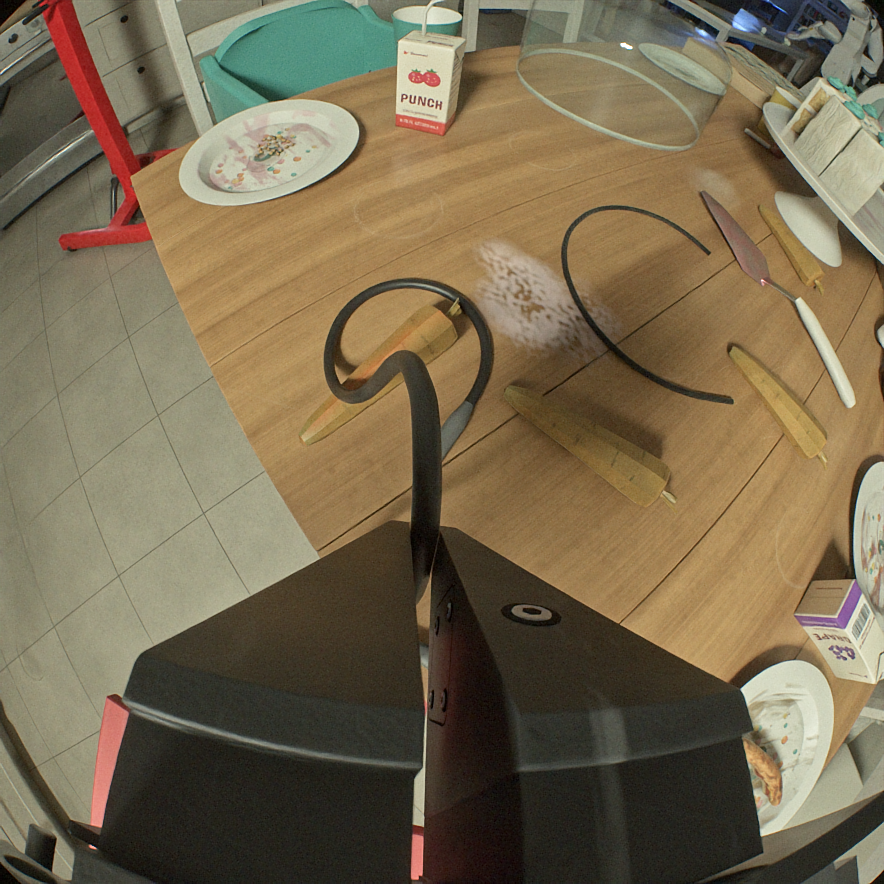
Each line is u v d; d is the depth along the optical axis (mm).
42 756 675
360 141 366
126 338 1075
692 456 299
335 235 326
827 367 336
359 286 313
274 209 331
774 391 300
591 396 304
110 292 1116
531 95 423
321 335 298
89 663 807
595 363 312
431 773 69
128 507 944
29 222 1194
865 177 252
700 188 403
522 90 425
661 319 332
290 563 956
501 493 278
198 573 922
